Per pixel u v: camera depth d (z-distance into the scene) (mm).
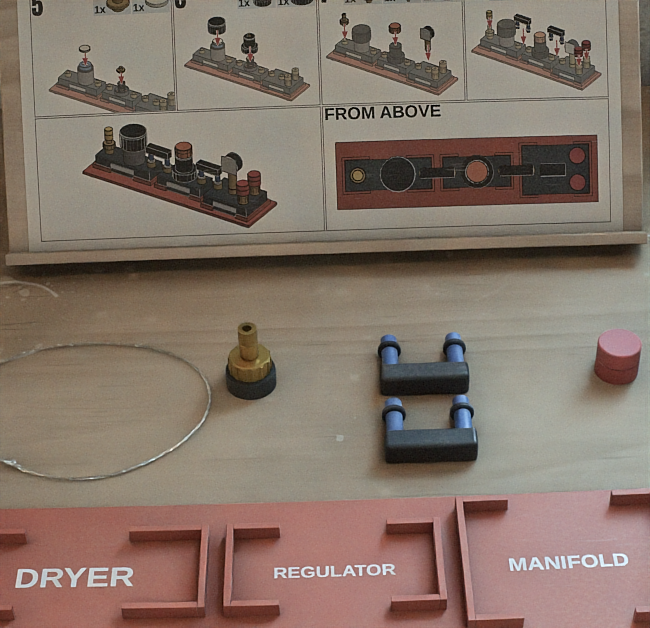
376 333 992
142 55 1031
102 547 840
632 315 997
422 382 936
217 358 979
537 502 854
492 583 810
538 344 978
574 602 797
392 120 1035
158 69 1032
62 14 1027
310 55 1030
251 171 1041
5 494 890
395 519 837
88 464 908
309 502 861
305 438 919
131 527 839
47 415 943
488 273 1037
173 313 1016
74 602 809
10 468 907
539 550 827
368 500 861
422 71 1030
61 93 1035
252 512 857
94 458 912
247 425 930
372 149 1038
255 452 911
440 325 996
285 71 1031
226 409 941
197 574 823
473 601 790
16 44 1031
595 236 1032
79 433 929
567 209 1043
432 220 1045
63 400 953
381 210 1044
